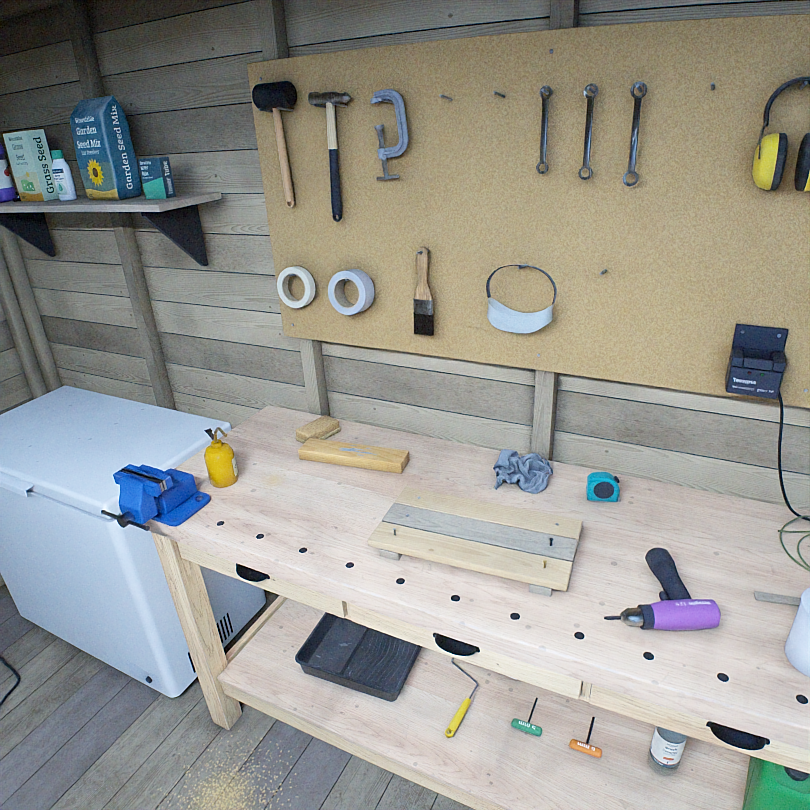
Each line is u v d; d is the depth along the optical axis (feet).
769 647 3.238
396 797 5.418
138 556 5.570
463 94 4.145
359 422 6.191
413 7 4.236
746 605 3.532
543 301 4.535
